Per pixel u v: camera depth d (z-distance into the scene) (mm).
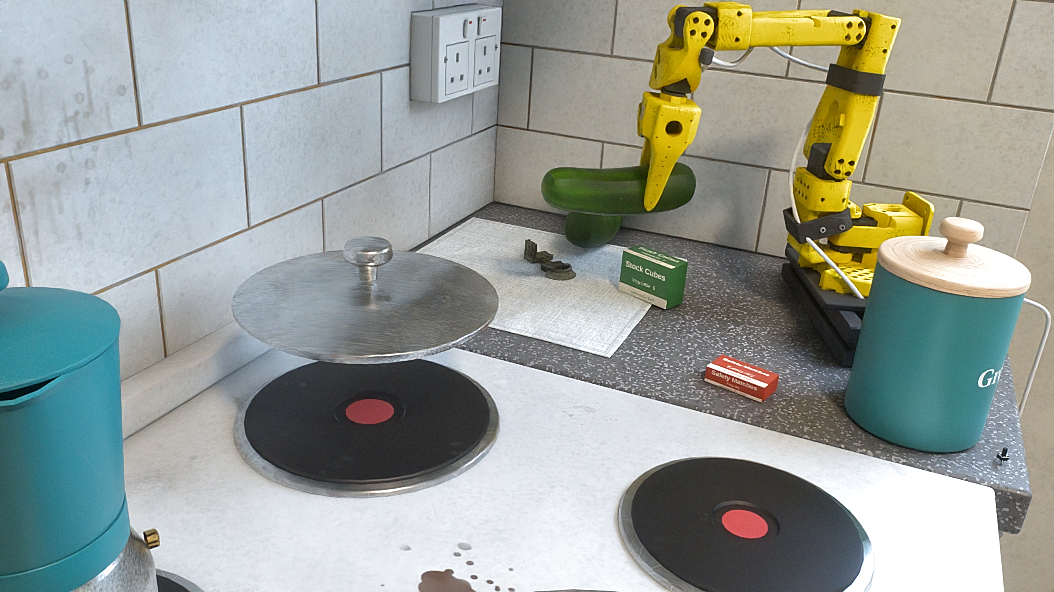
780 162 1005
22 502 339
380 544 533
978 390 649
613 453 639
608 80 1052
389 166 909
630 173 810
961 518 593
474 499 579
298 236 791
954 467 653
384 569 513
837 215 812
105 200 585
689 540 542
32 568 358
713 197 1050
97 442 361
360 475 582
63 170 550
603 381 741
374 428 635
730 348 813
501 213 1132
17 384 321
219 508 555
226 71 663
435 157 998
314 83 765
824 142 829
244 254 727
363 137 854
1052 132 892
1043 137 892
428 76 903
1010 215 929
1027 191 915
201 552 517
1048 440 997
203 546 522
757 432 677
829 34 747
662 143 760
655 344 811
